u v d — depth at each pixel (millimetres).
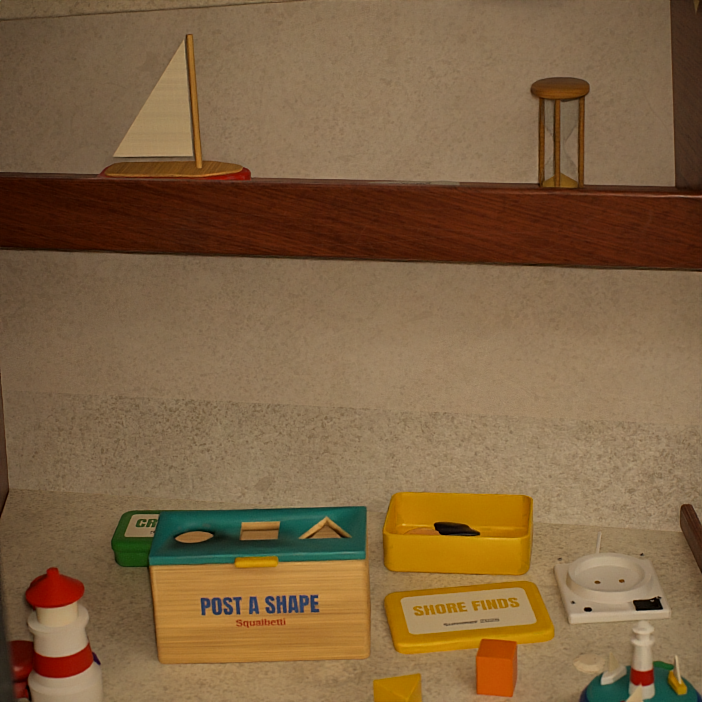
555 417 1895
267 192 1716
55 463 2029
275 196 1716
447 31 1836
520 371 1894
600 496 1895
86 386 2007
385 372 1927
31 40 1932
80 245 1780
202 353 1969
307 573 1631
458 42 1835
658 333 1854
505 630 1682
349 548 1628
